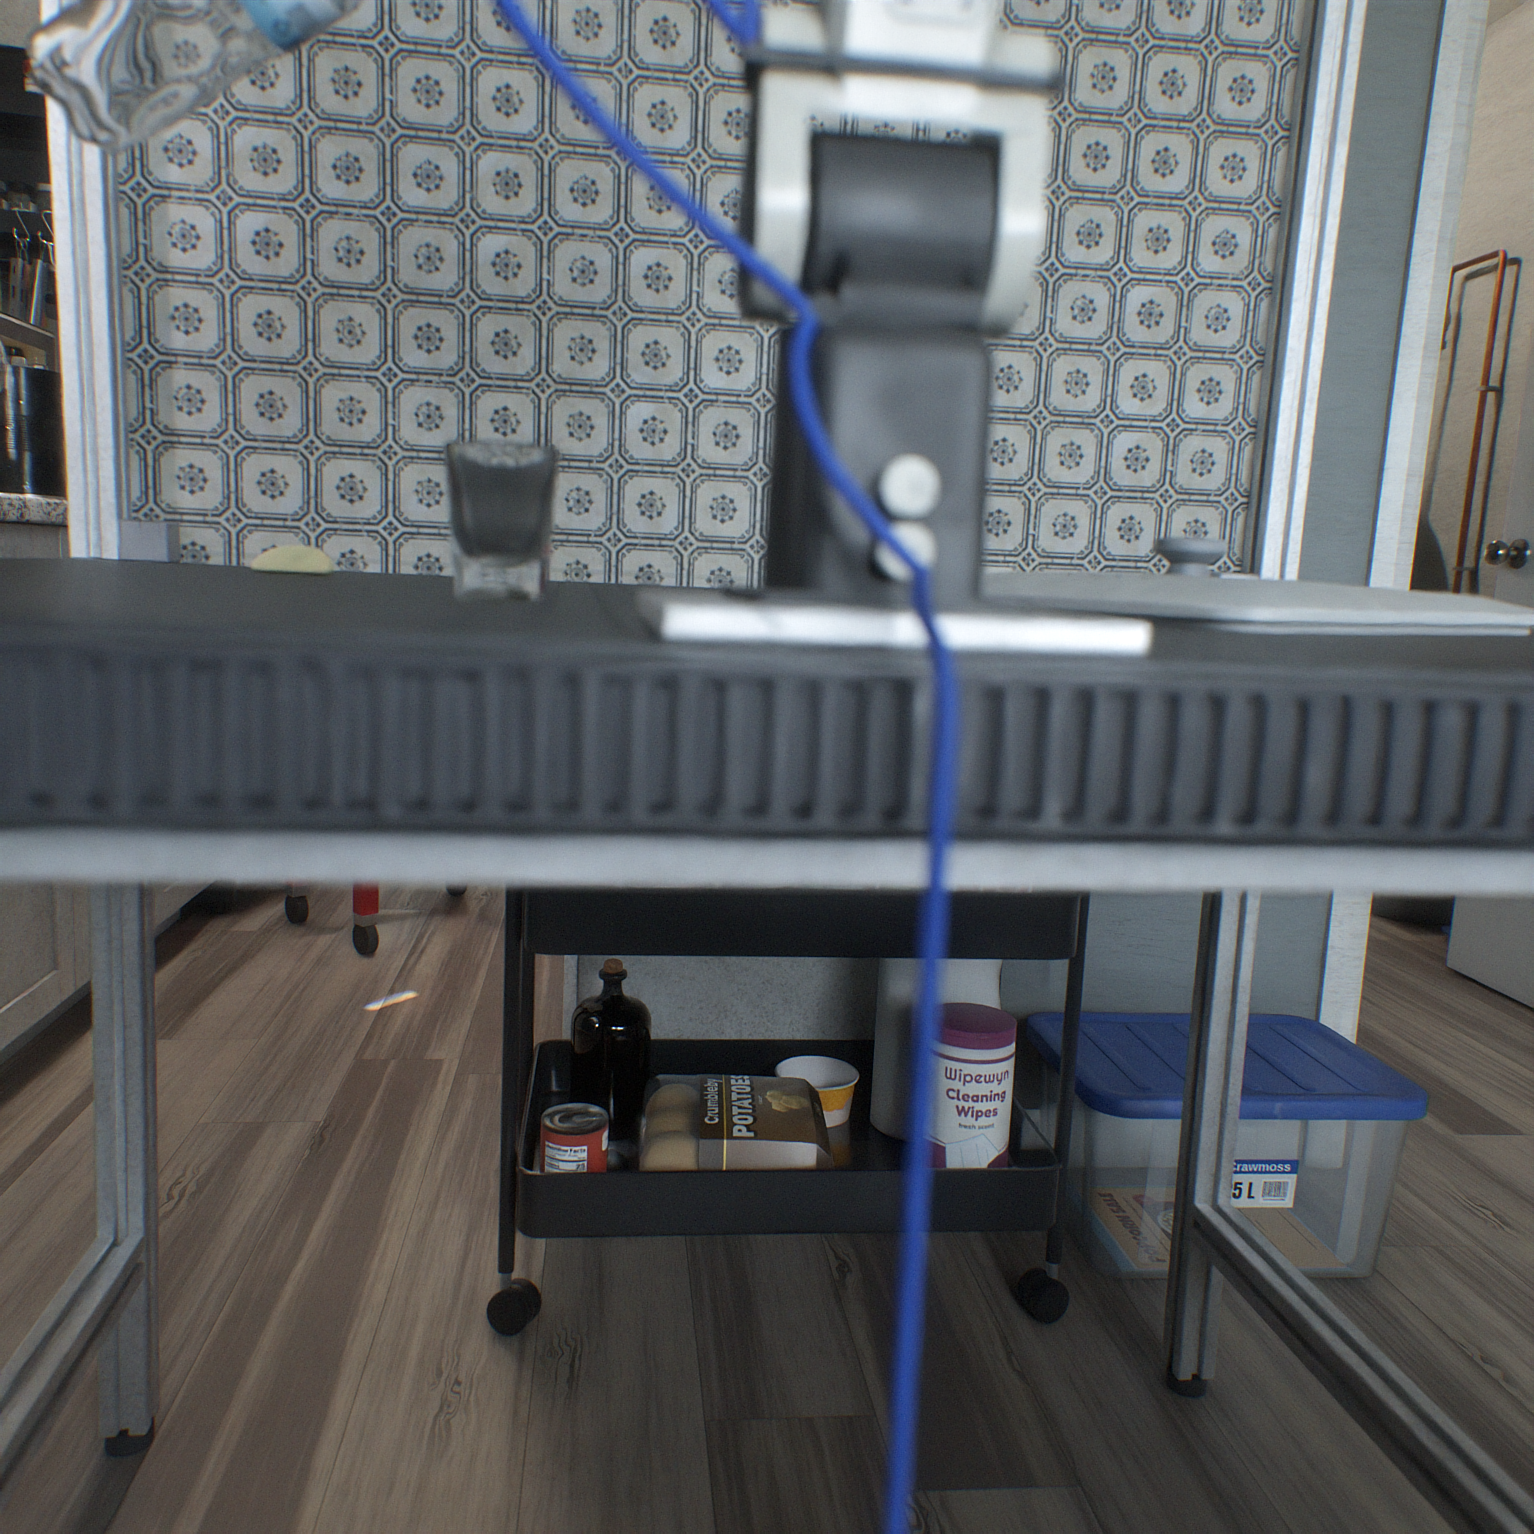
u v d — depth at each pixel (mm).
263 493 1200
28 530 1995
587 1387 1394
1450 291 4305
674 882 386
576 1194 1433
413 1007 2514
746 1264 1647
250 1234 1672
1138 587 735
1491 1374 1506
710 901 1399
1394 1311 1622
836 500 399
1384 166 1795
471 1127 2002
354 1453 1282
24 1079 2119
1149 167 1268
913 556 378
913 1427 1354
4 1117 1981
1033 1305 1543
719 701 342
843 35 399
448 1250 1651
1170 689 355
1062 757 355
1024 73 408
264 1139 1937
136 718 321
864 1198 1473
